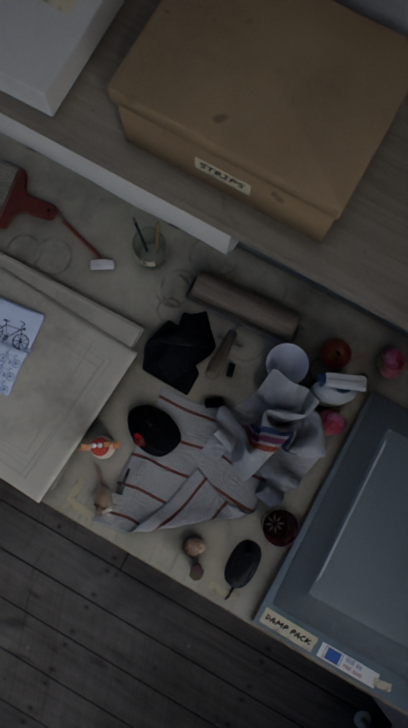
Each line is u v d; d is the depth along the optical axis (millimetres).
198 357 1346
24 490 1291
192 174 710
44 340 1341
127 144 721
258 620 1255
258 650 2119
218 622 2132
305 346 1359
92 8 697
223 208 710
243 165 618
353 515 1273
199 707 2091
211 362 1255
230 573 1263
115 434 1329
